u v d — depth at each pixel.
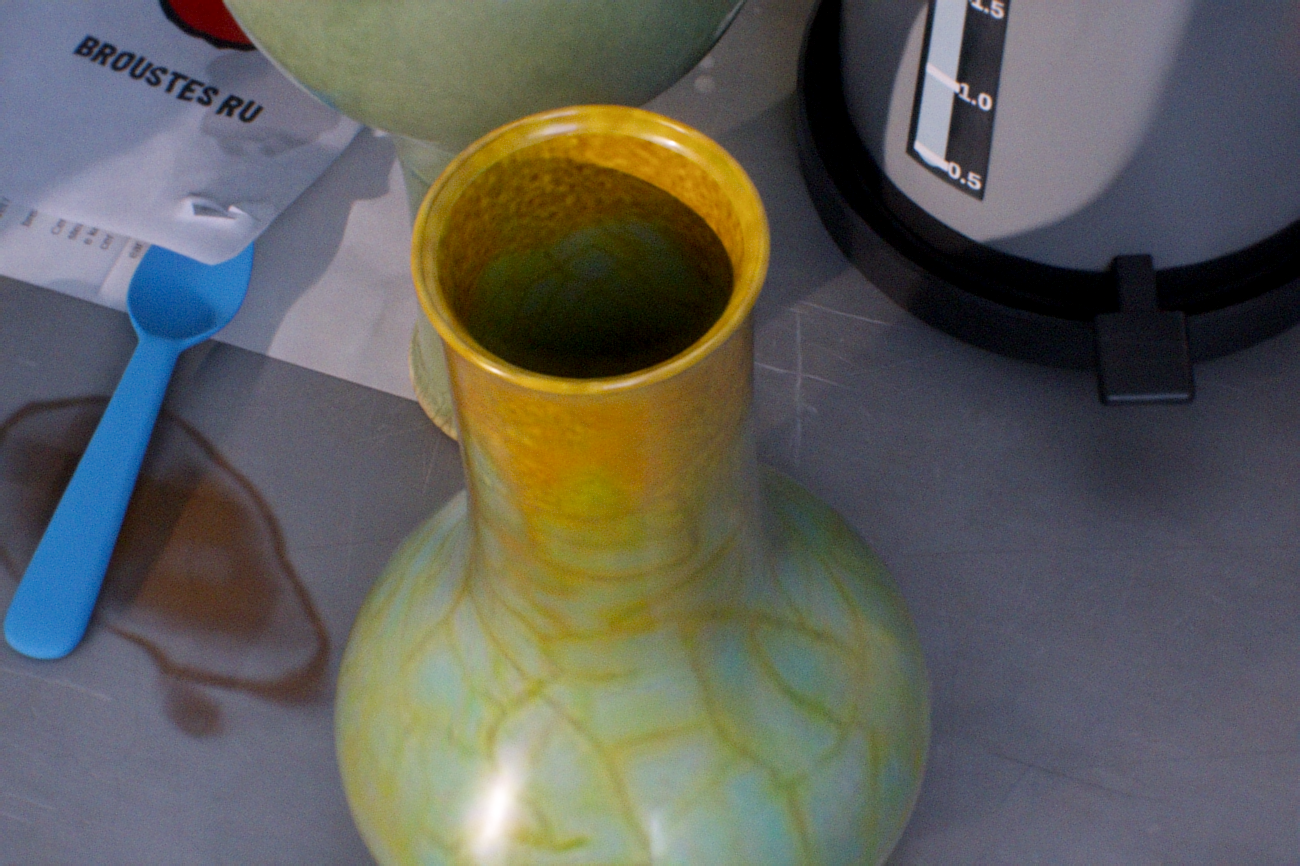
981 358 0.978
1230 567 0.935
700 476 0.732
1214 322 0.956
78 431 0.978
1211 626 0.925
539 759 0.801
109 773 0.915
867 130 0.974
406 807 0.824
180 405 0.981
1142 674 0.918
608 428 0.702
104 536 0.948
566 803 0.802
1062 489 0.952
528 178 0.730
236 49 1.054
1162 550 0.939
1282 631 0.923
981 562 0.940
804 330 0.986
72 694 0.929
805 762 0.812
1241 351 0.975
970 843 0.892
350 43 0.773
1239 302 0.957
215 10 1.063
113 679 0.931
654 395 0.697
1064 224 0.940
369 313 0.996
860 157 0.987
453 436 0.964
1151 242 0.942
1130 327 0.931
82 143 1.035
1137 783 0.899
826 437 0.965
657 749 0.796
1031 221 0.943
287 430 0.975
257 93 1.043
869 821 0.826
